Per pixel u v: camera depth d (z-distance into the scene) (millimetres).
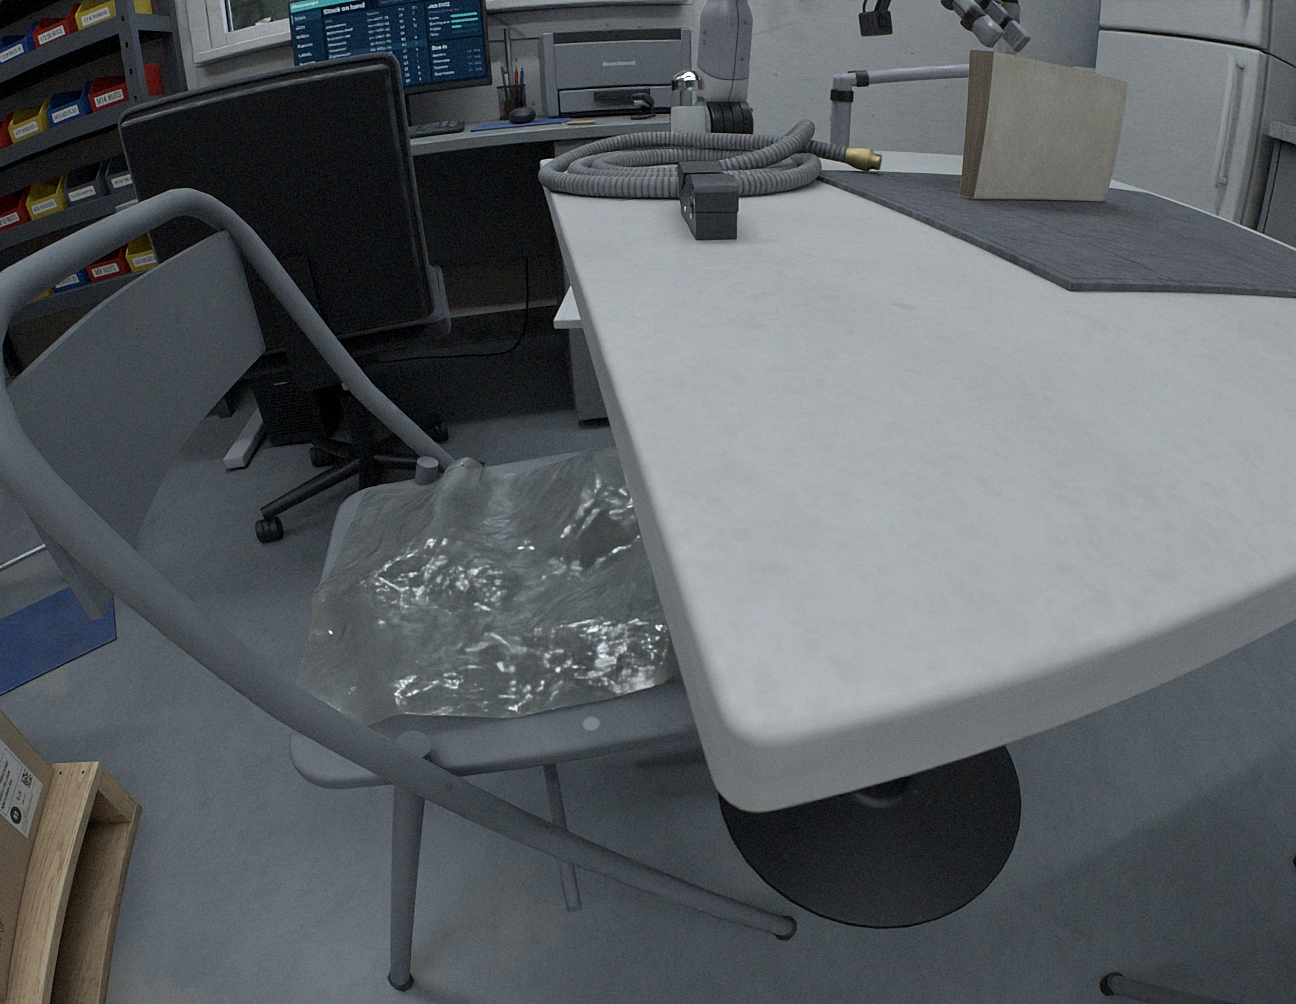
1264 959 475
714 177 311
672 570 122
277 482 1513
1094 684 101
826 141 2002
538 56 1667
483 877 732
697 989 611
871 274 267
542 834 413
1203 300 257
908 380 179
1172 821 686
